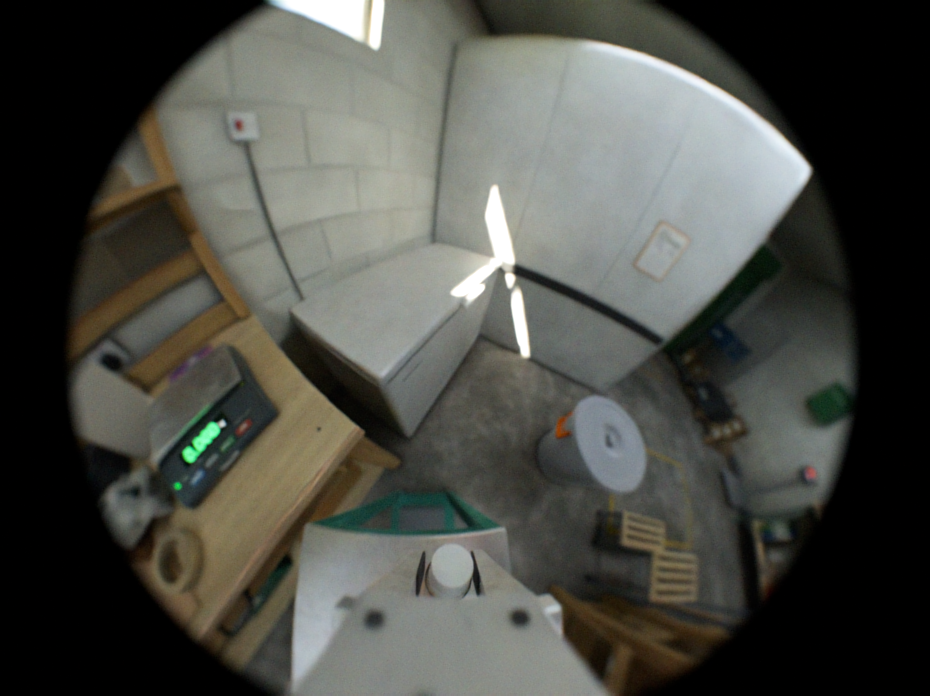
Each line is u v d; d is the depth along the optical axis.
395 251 1.076
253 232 0.359
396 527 0.576
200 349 0.293
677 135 0.288
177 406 0.137
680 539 0.561
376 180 0.672
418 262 0.953
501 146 0.739
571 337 1.368
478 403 1.318
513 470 1.006
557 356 1.561
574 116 0.479
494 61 0.387
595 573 0.542
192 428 0.143
